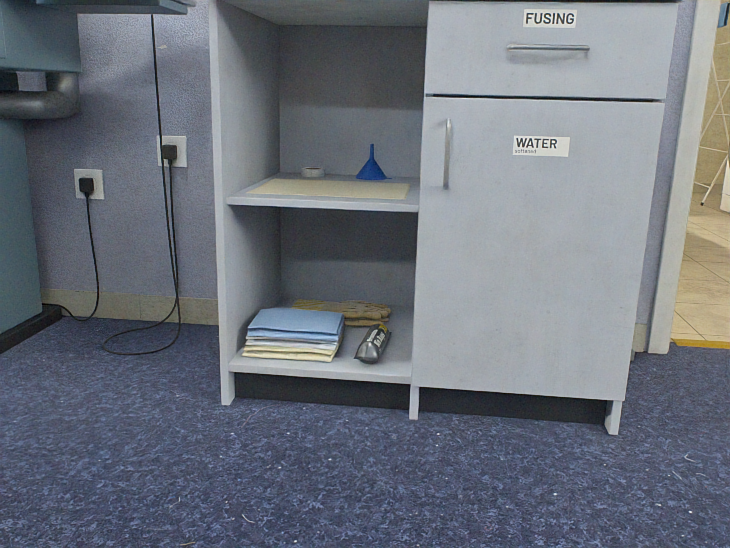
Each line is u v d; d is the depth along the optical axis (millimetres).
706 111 4949
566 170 1233
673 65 1651
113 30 1790
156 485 1159
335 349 1481
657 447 1328
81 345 1783
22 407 1431
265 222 1687
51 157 1902
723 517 1109
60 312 1970
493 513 1105
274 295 1824
